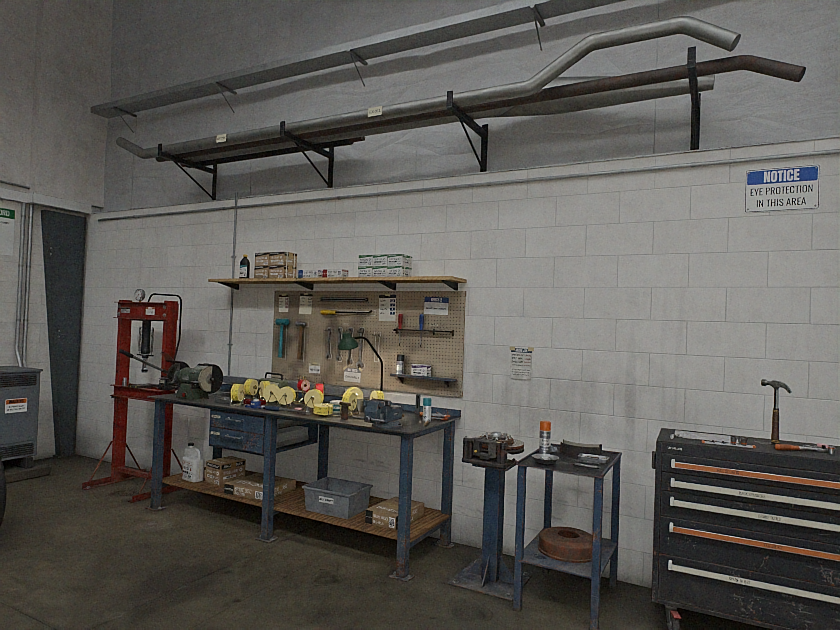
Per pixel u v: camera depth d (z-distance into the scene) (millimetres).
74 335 6117
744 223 3252
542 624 2948
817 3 3231
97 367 6058
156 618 2867
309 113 4964
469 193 4072
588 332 3645
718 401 3285
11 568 3366
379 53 4543
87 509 4437
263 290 4975
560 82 3627
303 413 3921
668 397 3411
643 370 3482
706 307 3330
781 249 3163
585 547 3083
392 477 4297
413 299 4238
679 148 3582
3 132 5530
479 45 4241
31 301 5811
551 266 3773
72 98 6002
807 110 3250
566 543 3102
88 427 6099
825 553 2546
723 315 3287
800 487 2628
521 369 3841
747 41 3399
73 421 6130
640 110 3693
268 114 5201
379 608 3052
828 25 3204
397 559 3432
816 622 2585
